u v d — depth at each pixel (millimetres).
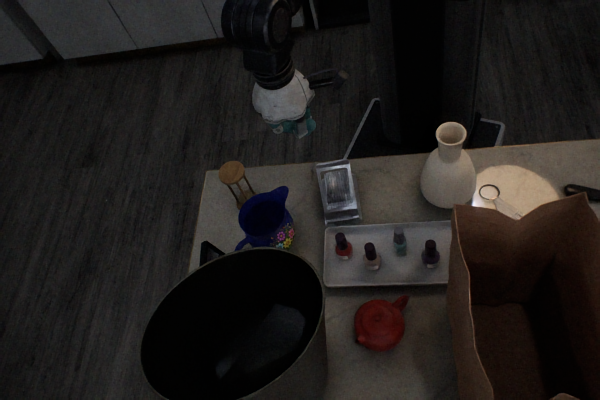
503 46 2260
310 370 730
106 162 2413
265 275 804
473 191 993
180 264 2030
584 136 1941
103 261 2118
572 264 709
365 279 995
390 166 1123
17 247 2258
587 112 1993
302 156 2180
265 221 1087
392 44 1401
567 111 2014
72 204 2320
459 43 1310
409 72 1462
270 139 2269
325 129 2231
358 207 1077
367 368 911
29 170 2497
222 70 2575
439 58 1370
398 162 1124
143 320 1936
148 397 1776
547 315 815
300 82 745
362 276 999
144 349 706
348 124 2218
